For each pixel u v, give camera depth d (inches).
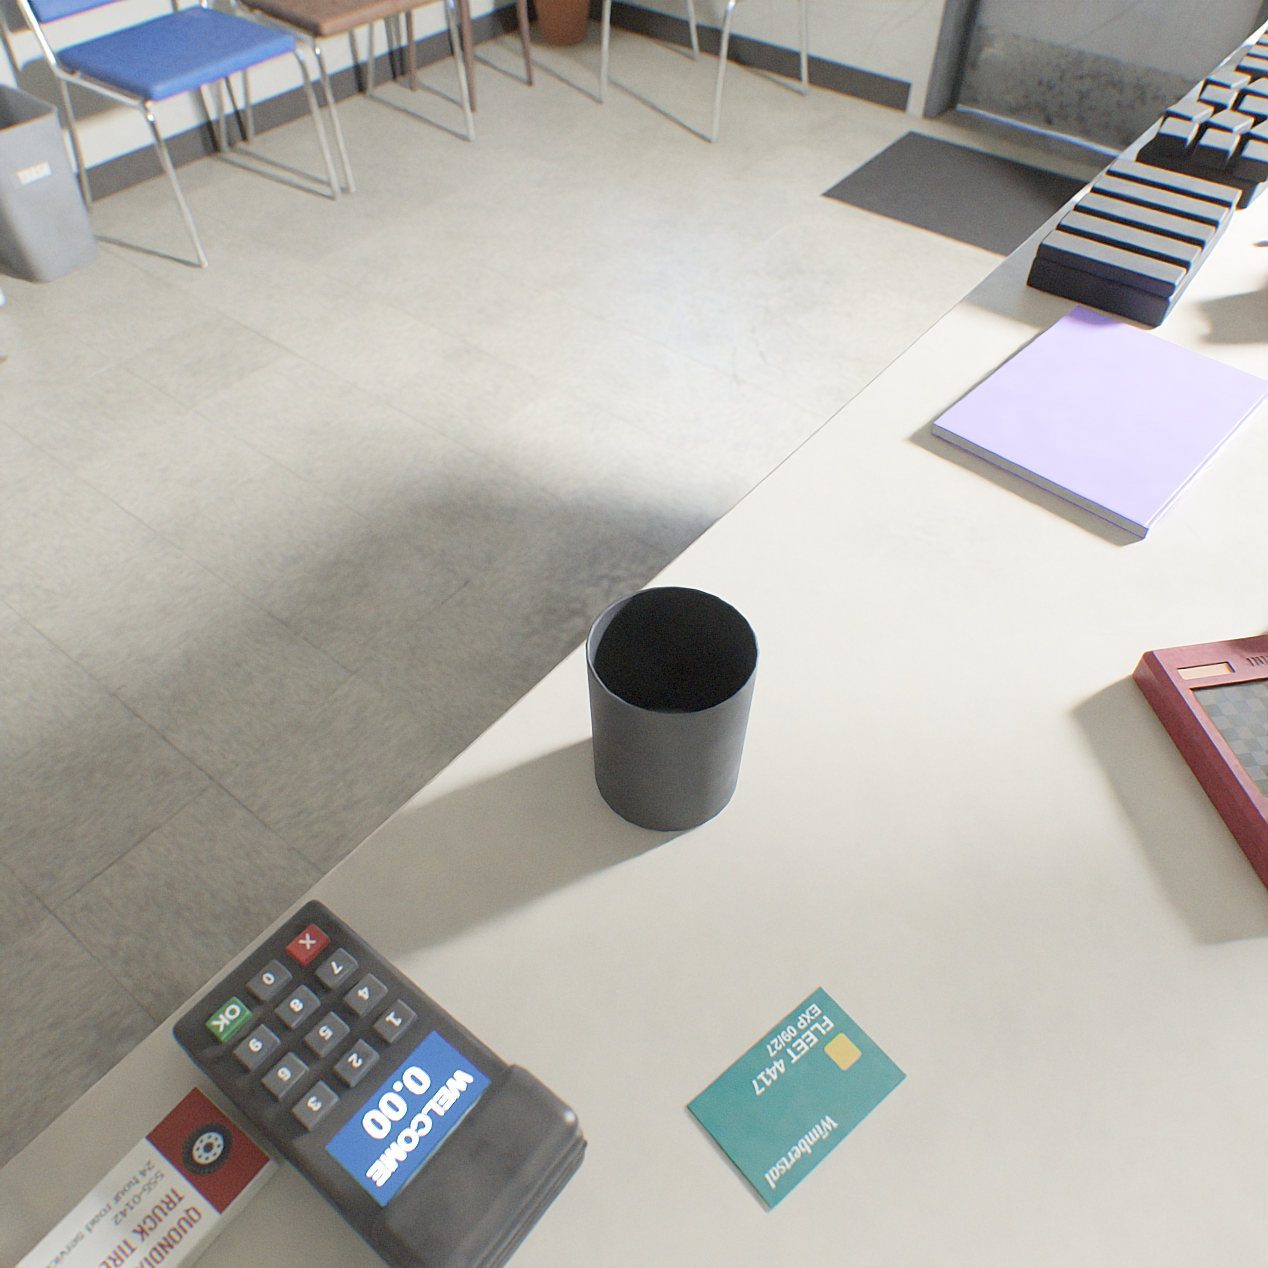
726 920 20.92
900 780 23.18
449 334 107.49
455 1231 15.28
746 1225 17.29
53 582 83.31
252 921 64.04
